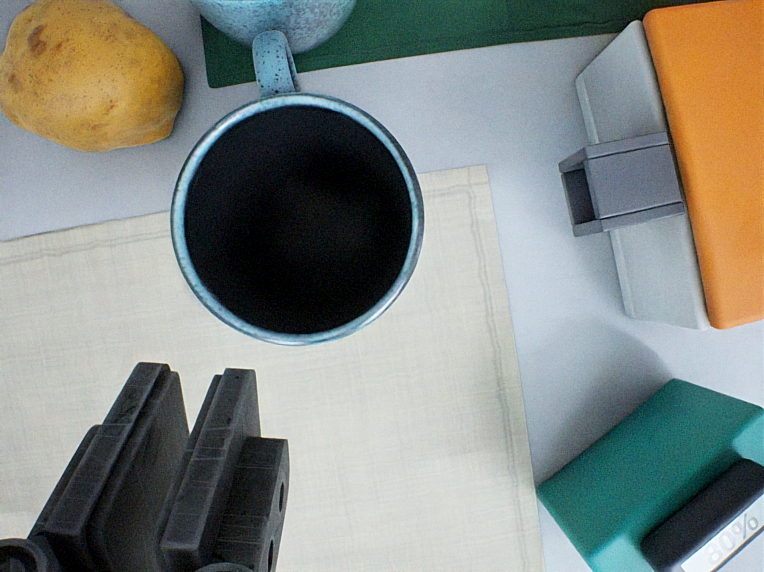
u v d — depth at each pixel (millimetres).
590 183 212
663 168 210
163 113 258
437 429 292
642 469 238
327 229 282
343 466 292
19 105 228
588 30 288
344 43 288
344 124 207
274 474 90
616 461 258
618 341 292
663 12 202
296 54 288
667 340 292
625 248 273
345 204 278
